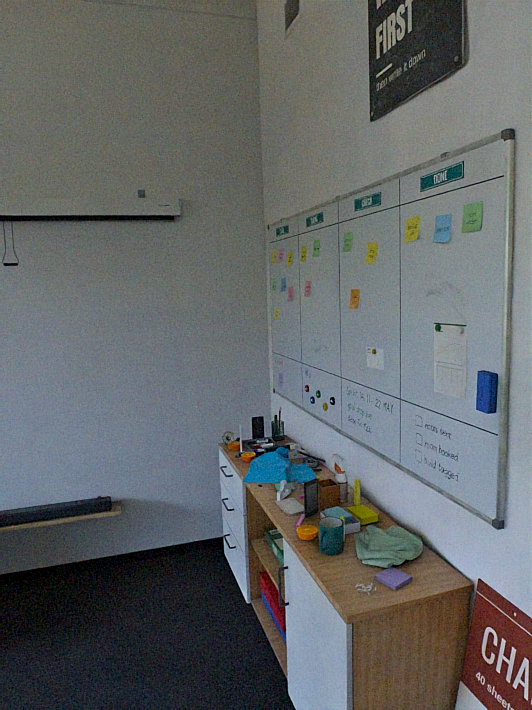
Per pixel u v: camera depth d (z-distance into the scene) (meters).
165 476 3.102
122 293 2.902
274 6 2.654
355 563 1.573
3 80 2.598
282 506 1.978
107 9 2.702
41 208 2.642
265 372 3.214
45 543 2.936
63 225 2.767
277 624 2.235
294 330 2.694
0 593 2.798
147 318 2.960
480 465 1.377
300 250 2.527
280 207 2.801
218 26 2.882
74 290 2.824
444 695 1.463
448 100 1.408
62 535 2.960
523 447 1.242
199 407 3.114
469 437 1.413
